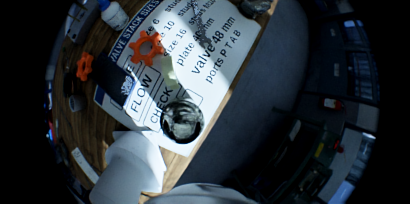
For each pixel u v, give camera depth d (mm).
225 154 1299
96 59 142
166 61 153
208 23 206
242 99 1235
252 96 1268
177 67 207
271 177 1121
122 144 136
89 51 126
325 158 452
